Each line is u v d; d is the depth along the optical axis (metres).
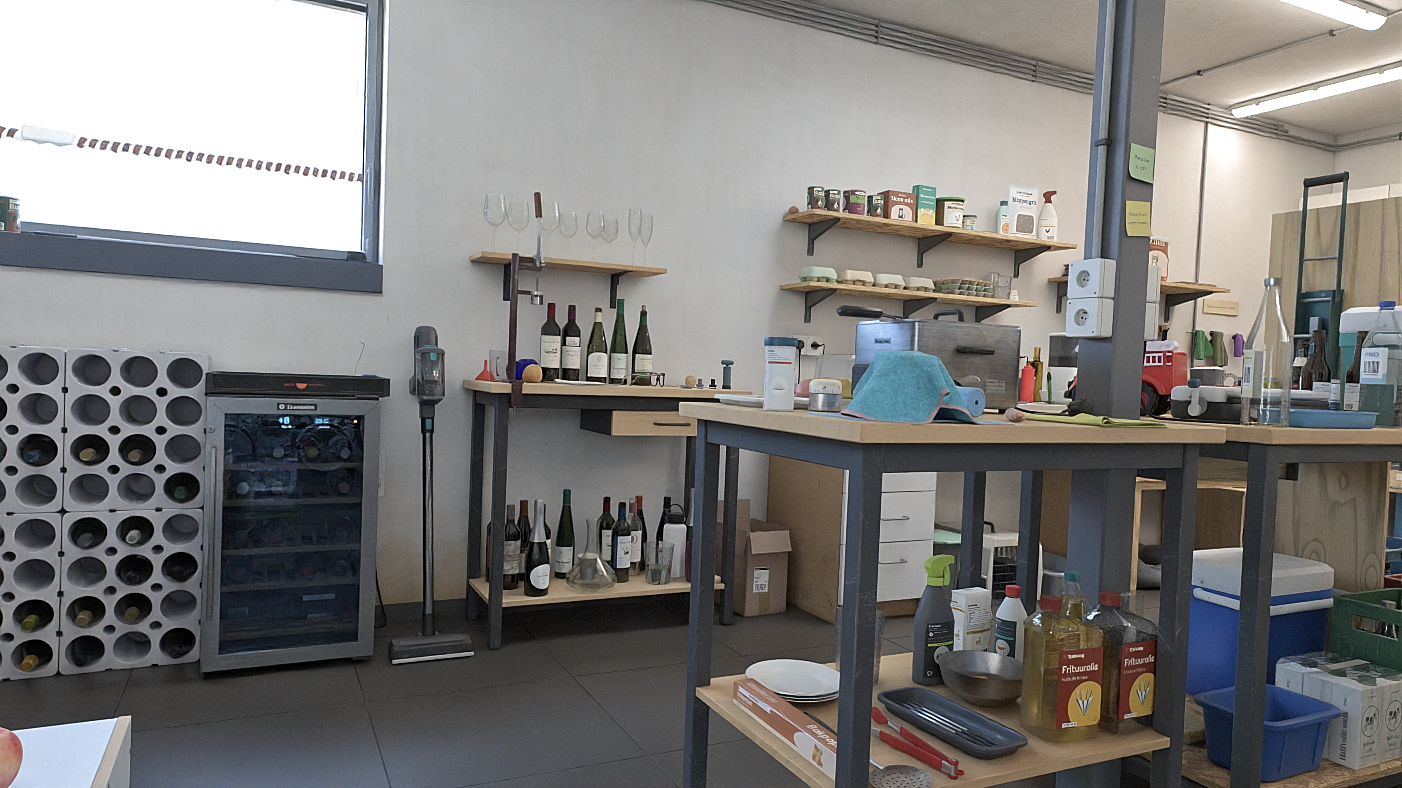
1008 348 1.960
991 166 4.437
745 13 3.794
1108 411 1.967
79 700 2.461
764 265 3.894
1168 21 3.993
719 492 3.850
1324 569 2.430
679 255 3.713
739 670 2.901
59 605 2.634
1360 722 2.003
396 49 3.188
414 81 3.220
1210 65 4.514
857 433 1.338
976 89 4.370
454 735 2.315
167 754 2.152
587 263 3.328
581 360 3.547
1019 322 4.570
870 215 3.920
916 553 3.600
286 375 2.755
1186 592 1.724
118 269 2.839
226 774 2.060
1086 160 4.722
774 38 3.861
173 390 2.729
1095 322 1.944
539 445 3.488
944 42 4.249
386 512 3.248
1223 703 2.063
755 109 3.837
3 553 2.570
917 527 3.596
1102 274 1.941
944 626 1.962
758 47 3.829
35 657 2.595
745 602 3.532
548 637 3.170
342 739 2.267
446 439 3.330
